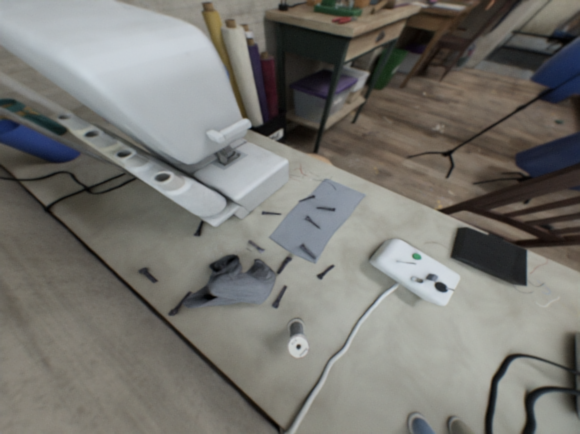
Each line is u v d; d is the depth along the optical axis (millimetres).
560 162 929
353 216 345
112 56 99
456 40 2015
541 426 201
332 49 750
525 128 1816
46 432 127
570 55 679
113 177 371
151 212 334
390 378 218
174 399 192
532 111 2017
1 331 163
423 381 218
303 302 261
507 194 482
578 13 3393
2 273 211
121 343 215
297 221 334
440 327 250
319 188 381
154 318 280
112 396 165
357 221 340
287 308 256
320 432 192
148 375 199
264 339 235
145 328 253
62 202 339
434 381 218
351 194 375
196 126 161
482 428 198
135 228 315
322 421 197
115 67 101
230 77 726
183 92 133
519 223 560
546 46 3470
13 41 110
